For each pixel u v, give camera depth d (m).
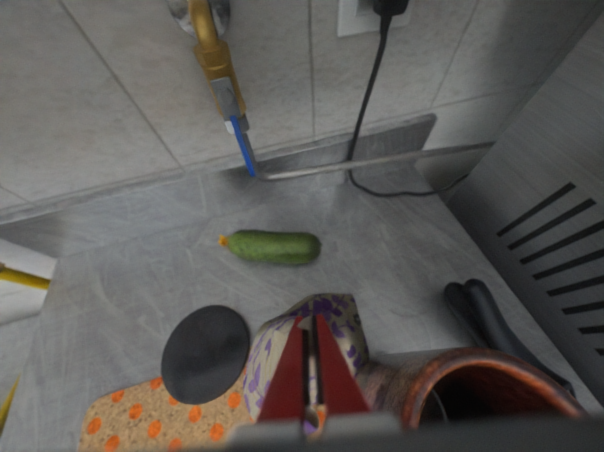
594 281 0.245
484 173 0.338
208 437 0.236
